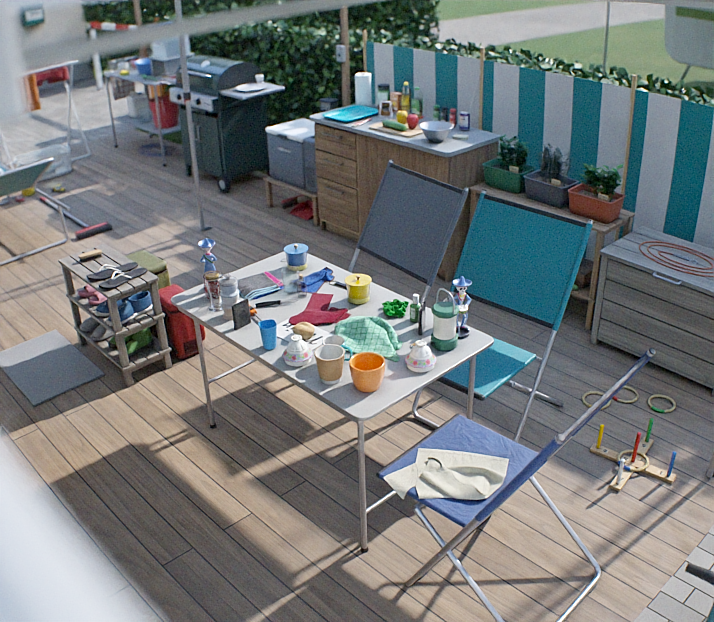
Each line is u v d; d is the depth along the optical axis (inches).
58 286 193.50
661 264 145.01
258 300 125.06
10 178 201.47
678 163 160.48
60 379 155.07
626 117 165.54
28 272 201.77
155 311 151.16
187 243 214.00
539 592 104.38
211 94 235.21
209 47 291.04
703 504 117.44
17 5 25.76
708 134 152.47
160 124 268.55
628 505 118.64
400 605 103.67
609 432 135.27
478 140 178.10
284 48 257.74
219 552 113.28
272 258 138.85
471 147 175.15
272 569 110.19
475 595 104.63
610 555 109.57
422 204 143.68
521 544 112.80
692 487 121.16
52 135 326.21
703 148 154.61
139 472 129.68
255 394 149.49
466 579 96.25
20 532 9.48
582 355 157.87
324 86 252.43
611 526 114.84
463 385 120.16
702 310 138.52
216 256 205.67
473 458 104.67
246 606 104.06
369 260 200.41
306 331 112.91
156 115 274.67
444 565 109.91
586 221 158.26
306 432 138.71
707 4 79.28
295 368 107.31
